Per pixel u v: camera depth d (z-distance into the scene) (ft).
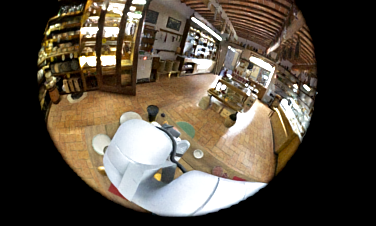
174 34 10.176
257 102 10.812
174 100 7.449
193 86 10.943
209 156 1.481
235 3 4.957
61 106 1.843
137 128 0.230
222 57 18.577
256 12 4.239
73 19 2.076
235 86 7.018
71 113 2.254
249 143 3.735
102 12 3.132
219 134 4.758
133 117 1.711
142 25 4.510
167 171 0.221
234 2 4.886
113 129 1.544
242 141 4.036
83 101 3.653
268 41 7.546
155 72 9.214
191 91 9.643
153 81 9.397
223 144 3.965
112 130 1.505
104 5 2.939
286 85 7.190
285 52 3.344
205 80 14.131
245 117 6.784
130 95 6.395
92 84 4.950
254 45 12.635
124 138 0.192
